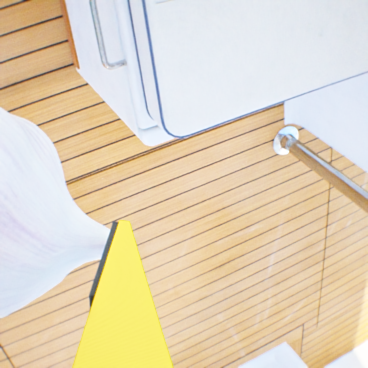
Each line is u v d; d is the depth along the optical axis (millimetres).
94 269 1426
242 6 667
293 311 2016
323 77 810
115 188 1320
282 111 1446
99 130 1214
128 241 143
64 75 1103
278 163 1545
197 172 1418
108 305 120
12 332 1405
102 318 116
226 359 1974
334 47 782
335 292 2098
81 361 104
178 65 680
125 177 1317
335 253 1942
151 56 661
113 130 1232
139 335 112
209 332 1825
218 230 1572
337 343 2371
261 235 1678
